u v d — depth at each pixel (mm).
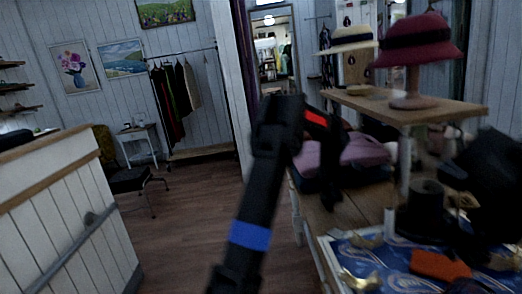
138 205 2653
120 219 1521
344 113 2543
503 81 2301
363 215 706
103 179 1423
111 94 3621
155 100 3365
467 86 2515
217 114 3784
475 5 2276
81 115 3694
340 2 2223
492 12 2290
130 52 3429
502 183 276
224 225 2084
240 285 349
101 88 3588
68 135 1166
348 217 707
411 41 659
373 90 1151
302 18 3422
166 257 1815
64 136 1141
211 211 2322
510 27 2150
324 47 2984
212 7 2190
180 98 3147
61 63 3430
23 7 3221
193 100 3225
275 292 1402
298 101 432
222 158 3641
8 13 3069
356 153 849
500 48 2276
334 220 705
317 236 654
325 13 3033
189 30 3406
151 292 1532
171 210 2449
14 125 2951
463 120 695
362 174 686
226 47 2299
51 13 3261
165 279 1616
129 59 3456
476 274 478
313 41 3522
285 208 2184
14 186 891
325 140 663
